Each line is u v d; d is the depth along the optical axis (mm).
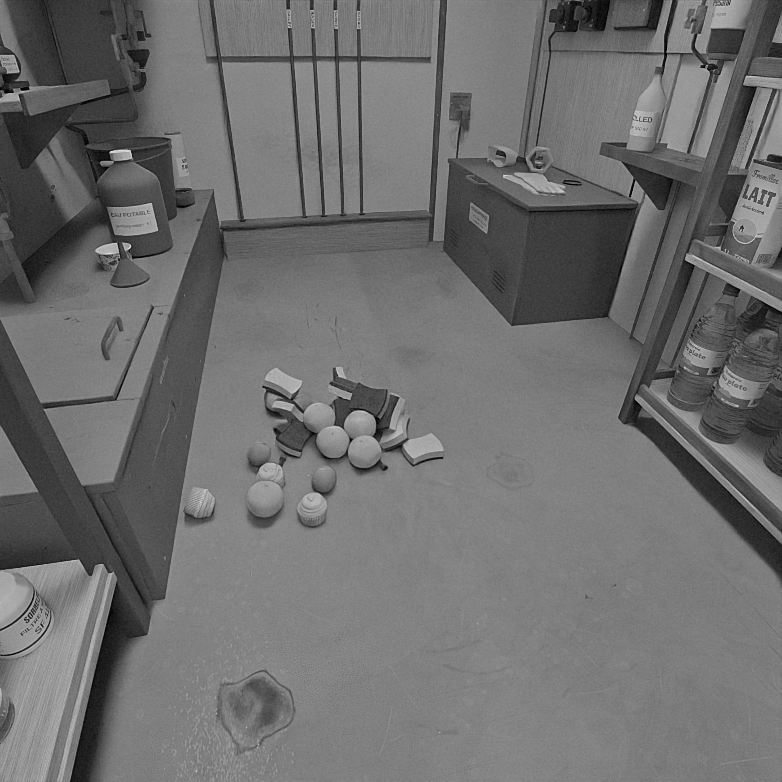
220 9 1749
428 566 922
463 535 982
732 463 1017
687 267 1031
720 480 989
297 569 912
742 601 860
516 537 979
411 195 2325
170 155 1640
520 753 668
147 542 801
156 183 1360
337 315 1777
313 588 880
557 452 1189
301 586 883
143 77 1626
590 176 1785
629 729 691
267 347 1583
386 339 1636
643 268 1592
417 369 1487
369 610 847
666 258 1486
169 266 1355
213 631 809
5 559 721
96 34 1719
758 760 652
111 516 719
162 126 1940
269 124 2023
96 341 986
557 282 1665
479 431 1251
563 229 1555
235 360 1516
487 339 1647
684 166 1138
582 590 882
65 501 603
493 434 1242
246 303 1852
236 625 819
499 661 776
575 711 713
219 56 1815
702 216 966
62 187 1724
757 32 780
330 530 988
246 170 2106
